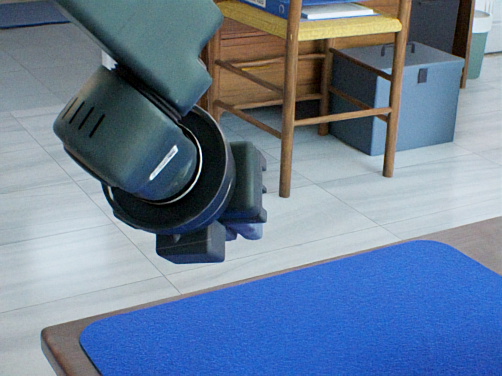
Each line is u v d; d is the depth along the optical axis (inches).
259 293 26.95
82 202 91.10
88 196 92.57
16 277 76.06
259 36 105.99
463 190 97.82
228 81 105.85
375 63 104.66
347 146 109.53
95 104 14.87
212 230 19.16
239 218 19.64
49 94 124.95
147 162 15.28
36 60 141.57
